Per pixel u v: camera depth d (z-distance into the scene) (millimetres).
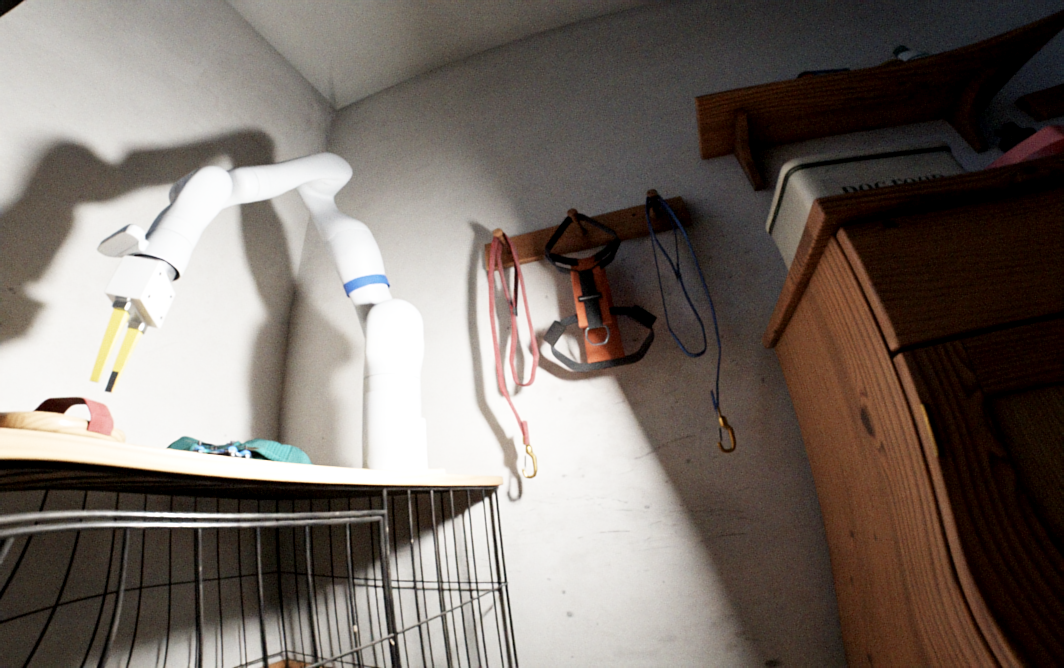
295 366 1055
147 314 460
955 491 237
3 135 539
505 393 760
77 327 595
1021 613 200
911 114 735
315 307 1109
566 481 742
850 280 341
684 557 635
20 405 495
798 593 556
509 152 1094
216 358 880
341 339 1034
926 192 300
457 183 1110
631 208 886
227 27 1006
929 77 641
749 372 711
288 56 1250
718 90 963
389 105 1401
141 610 557
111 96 691
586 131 1039
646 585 635
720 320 760
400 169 1217
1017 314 259
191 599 641
